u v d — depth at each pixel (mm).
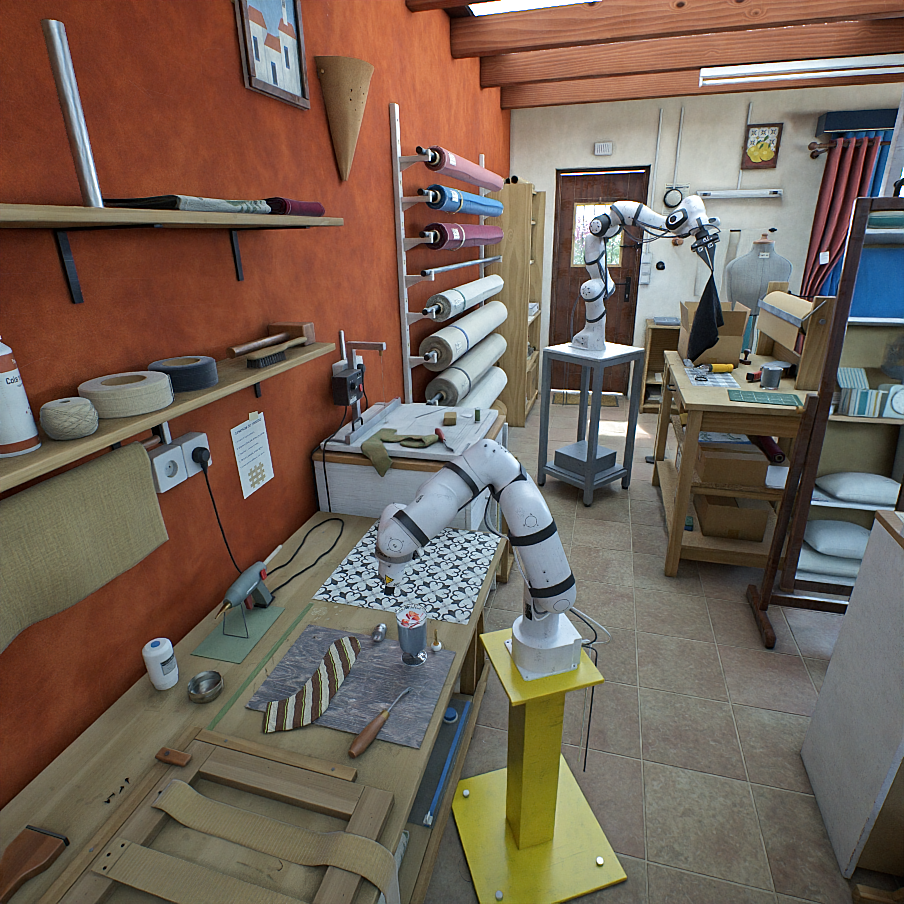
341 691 1121
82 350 1012
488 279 3541
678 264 4705
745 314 2651
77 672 1057
